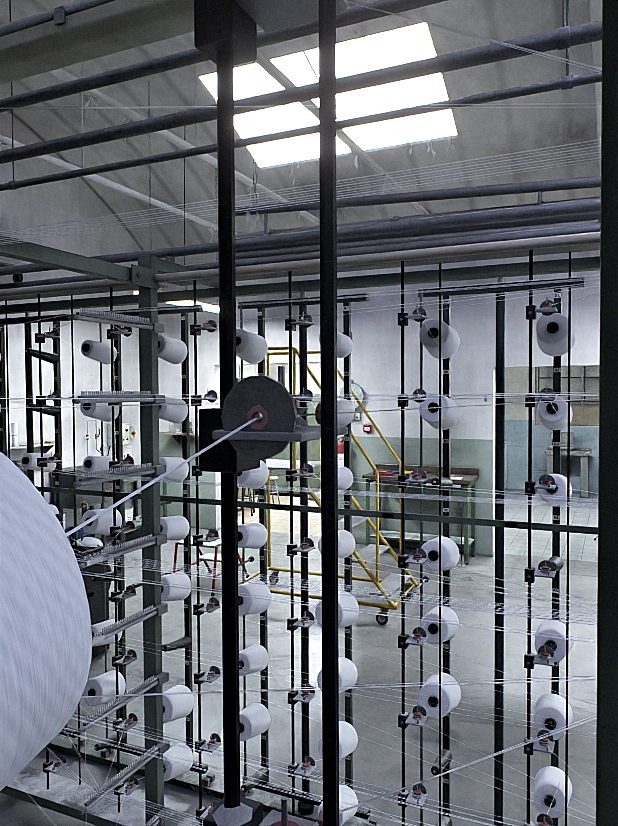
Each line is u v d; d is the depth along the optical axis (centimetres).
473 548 732.2
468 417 738.0
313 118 657.9
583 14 508.3
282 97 160.8
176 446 902.7
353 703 389.4
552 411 221.1
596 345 681.6
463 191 248.8
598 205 195.4
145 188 800.5
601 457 38.9
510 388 1220.8
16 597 15.8
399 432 771.5
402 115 161.8
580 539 814.6
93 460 302.1
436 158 672.8
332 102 30.5
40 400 281.2
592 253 680.4
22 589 16.0
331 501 31.1
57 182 768.3
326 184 30.6
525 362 711.0
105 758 326.9
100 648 463.8
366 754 334.6
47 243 755.4
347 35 555.4
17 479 17.5
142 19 136.5
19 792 282.8
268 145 703.2
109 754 330.5
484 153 655.5
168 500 259.5
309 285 274.4
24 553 16.4
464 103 155.5
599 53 307.0
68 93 143.7
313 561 716.0
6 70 156.3
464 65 143.7
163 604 251.5
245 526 271.6
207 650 470.7
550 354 230.2
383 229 222.9
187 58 130.0
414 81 596.9
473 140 644.3
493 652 464.2
